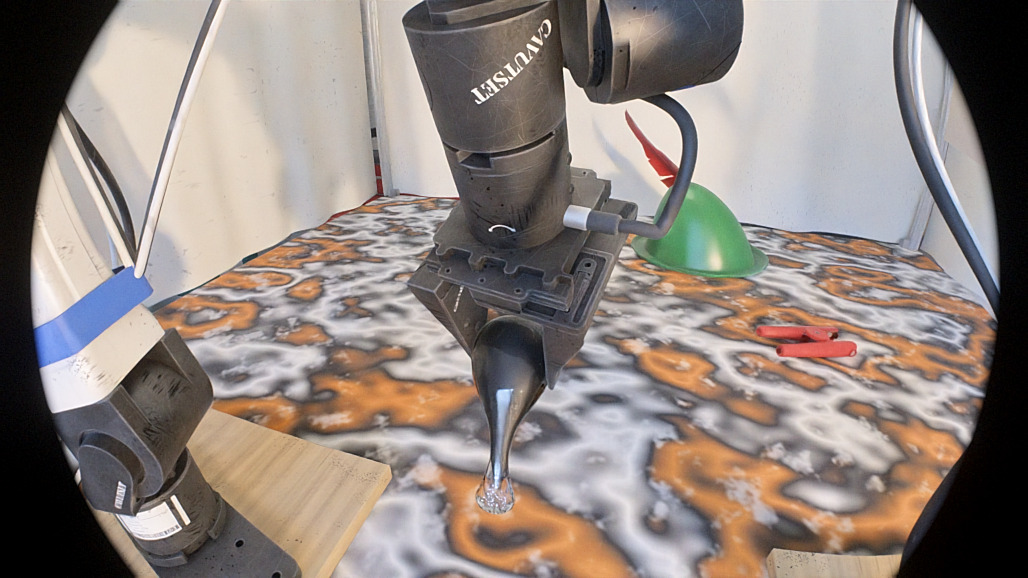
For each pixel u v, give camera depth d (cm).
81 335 16.4
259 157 74.0
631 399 42.6
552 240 20.5
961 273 67.5
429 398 42.4
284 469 32.0
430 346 50.6
